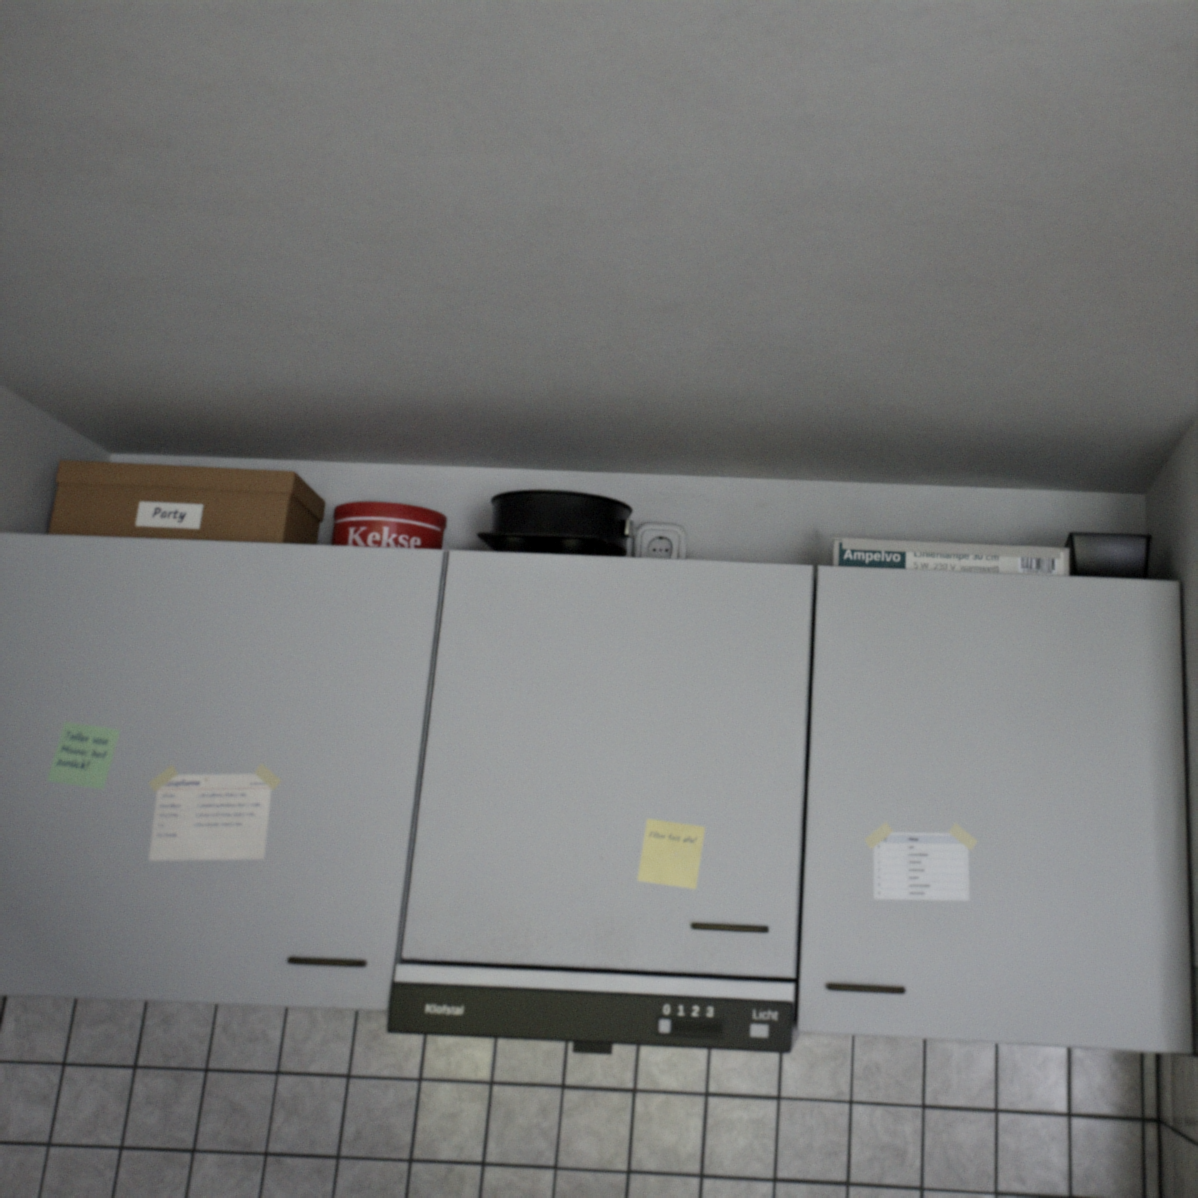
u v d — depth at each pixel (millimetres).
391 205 1805
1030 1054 2546
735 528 2818
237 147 1684
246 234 1904
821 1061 2550
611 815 2362
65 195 1822
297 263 1983
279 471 2639
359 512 2640
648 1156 2517
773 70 1477
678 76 1496
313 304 2117
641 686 2417
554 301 2064
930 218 1767
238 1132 2543
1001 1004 2272
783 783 2369
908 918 2309
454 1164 2522
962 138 1585
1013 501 2819
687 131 1600
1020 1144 2508
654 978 2276
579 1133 2529
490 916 2325
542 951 2309
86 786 2395
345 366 2356
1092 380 2255
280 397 2517
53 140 1690
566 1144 2525
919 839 2340
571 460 2788
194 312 2168
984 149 1605
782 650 2428
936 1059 2547
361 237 1896
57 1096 2568
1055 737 2379
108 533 2607
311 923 2329
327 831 2367
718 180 1702
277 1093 2558
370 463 2870
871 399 2385
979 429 2501
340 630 2454
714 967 2296
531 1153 2523
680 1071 2551
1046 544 2795
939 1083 2537
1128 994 2272
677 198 1750
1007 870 2325
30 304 2168
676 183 1714
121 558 2497
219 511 2621
